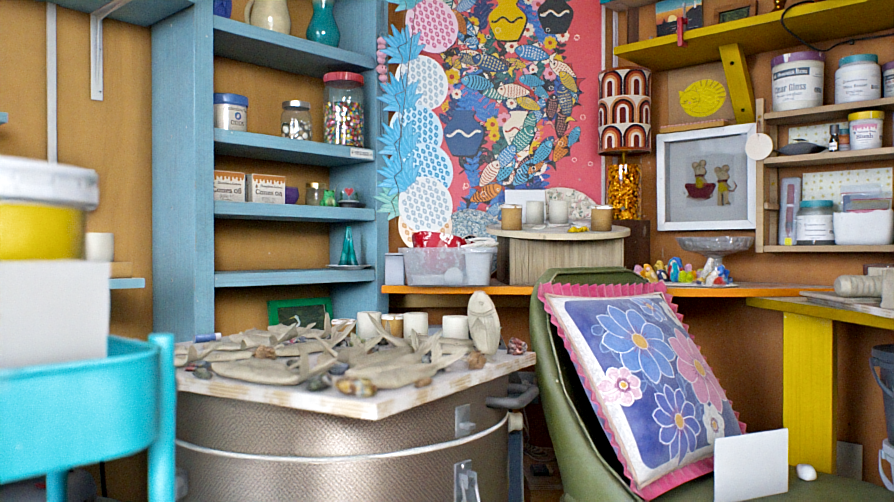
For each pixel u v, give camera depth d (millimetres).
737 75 1712
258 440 889
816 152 1612
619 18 2020
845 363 1631
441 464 940
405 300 1978
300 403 816
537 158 2024
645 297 1352
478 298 1041
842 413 1636
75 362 578
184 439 948
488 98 2017
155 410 651
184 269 1494
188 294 1483
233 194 1581
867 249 1499
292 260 1888
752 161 1726
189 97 1474
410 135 1836
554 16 2023
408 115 1837
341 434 885
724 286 1508
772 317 1740
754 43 1671
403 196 1806
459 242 1590
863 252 1604
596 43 2028
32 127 1420
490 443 1022
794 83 1596
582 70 2027
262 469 888
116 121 1543
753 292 1483
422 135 1849
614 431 1079
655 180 1948
